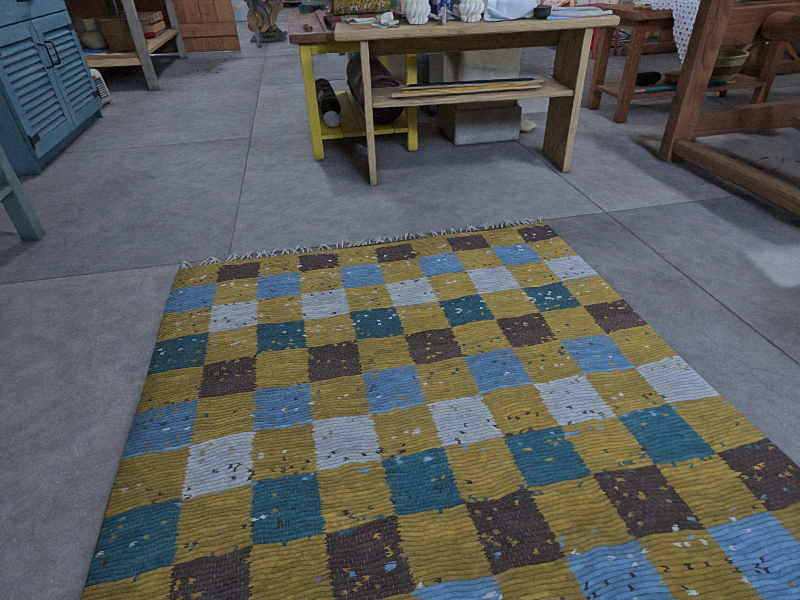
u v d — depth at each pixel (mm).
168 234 1765
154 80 3621
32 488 934
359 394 1084
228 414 1051
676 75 2717
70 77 2719
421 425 1007
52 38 2565
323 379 1126
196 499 890
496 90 1943
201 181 2171
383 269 1506
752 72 3284
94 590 771
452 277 1456
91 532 857
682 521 827
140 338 1286
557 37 2030
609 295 1354
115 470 958
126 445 995
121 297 1446
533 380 1100
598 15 1802
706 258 1506
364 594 749
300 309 1351
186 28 4831
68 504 903
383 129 2329
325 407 1057
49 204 2015
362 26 1833
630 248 1572
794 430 980
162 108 3231
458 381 1106
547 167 2163
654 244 1586
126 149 2565
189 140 2657
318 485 903
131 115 3109
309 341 1238
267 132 2737
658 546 794
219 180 2174
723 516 832
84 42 3622
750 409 1026
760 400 1045
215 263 1573
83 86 2848
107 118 3065
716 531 812
